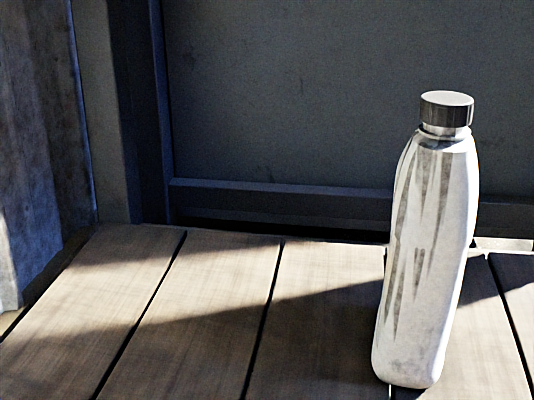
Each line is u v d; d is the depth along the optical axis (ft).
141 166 2.890
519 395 1.136
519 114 2.096
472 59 2.125
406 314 1.200
